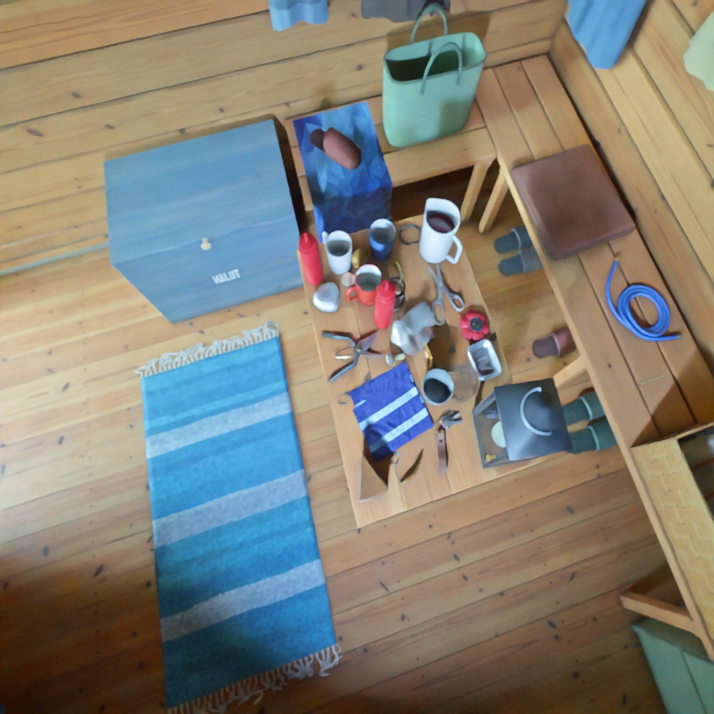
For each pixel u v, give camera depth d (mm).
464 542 1648
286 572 1607
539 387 908
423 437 1115
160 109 1542
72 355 1879
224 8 1324
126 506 1685
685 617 1263
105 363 1868
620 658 1530
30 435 1770
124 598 1585
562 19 1730
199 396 1817
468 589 1598
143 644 1539
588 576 1613
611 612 1575
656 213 1490
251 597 1581
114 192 1544
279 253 1707
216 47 1416
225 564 1615
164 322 1930
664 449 1170
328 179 1626
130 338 1905
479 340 1190
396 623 1562
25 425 1783
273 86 1599
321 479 1719
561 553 1637
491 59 1797
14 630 1551
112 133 1565
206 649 1529
